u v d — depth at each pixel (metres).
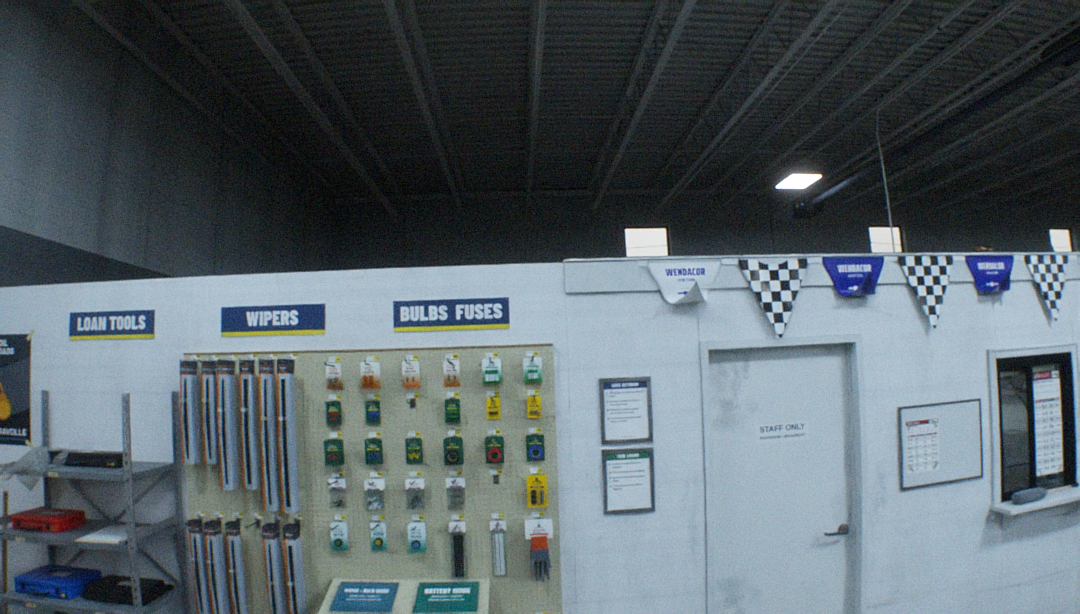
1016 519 2.824
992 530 2.813
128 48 4.186
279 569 2.571
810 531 2.849
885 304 2.928
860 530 2.795
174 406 2.706
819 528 2.852
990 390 2.887
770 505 2.858
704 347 2.856
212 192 5.935
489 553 2.699
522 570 2.695
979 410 2.871
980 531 2.810
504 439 2.787
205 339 2.784
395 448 2.738
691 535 2.765
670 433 2.817
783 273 2.902
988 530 2.812
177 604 2.627
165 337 2.777
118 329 2.767
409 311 2.833
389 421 2.751
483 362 2.735
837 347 2.960
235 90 6.139
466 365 2.793
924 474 2.824
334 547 2.642
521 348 2.811
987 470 2.849
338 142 6.679
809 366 2.944
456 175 9.585
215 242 6.012
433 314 2.836
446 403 2.739
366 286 2.843
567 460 2.786
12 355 2.725
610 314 2.870
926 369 2.898
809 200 8.588
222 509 2.670
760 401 2.915
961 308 2.944
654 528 2.764
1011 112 5.864
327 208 9.740
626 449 2.789
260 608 2.622
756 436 2.894
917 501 2.818
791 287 2.889
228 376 2.637
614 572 2.734
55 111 3.482
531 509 2.730
